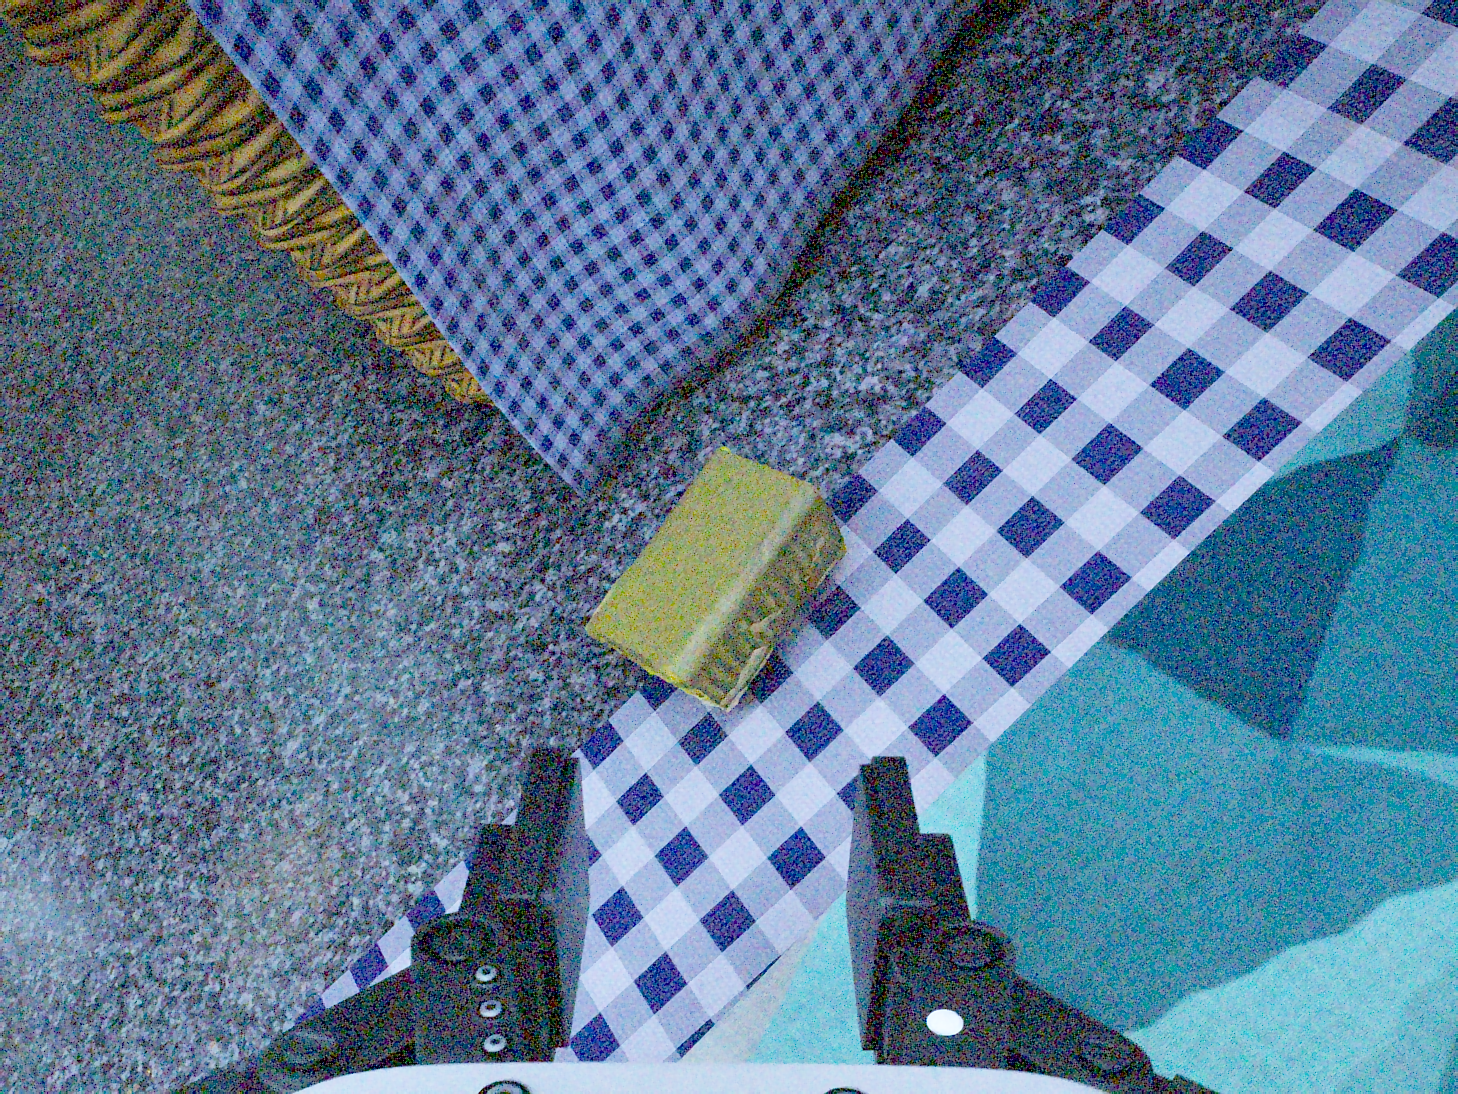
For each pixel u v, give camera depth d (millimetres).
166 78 251
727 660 258
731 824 268
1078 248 274
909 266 295
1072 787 233
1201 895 216
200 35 243
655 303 288
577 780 189
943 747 250
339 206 279
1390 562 219
